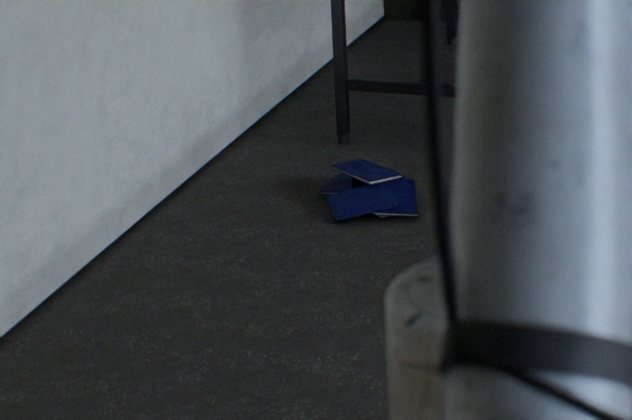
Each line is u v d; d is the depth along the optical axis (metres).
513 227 0.649
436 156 0.658
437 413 1.054
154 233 4.394
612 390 0.638
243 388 3.466
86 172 4.124
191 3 4.726
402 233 4.337
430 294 1.087
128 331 3.769
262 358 3.610
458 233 0.674
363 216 4.472
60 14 3.915
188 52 4.732
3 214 3.704
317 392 3.439
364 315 3.823
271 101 5.472
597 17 0.675
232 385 3.481
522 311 0.638
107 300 3.952
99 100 4.169
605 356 0.636
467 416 0.640
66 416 3.352
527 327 0.633
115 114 4.271
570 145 0.656
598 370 0.633
